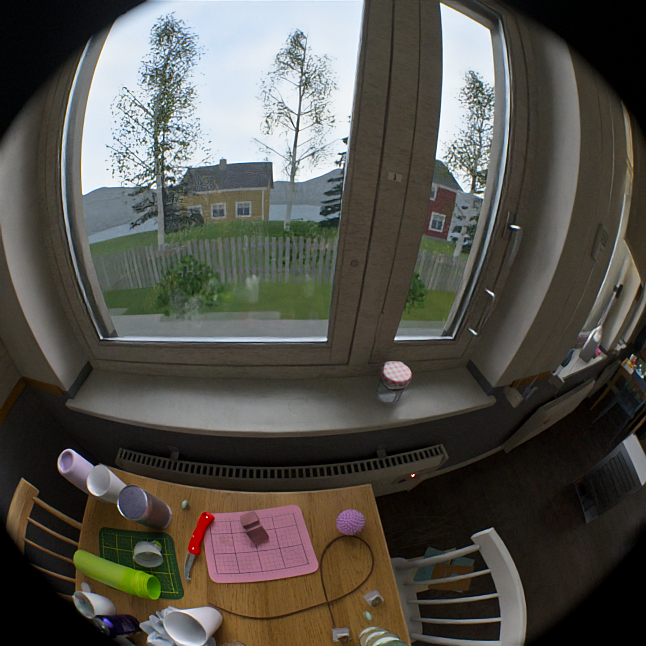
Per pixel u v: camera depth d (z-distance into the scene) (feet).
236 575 0.821
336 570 0.955
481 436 2.869
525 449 3.871
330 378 2.159
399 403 1.946
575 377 2.871
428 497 3.271
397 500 3.270
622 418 3.594
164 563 0.717
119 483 0.930
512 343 1.743
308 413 1.794
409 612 0.899
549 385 2.504
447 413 1.858
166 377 1.885
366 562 1.008
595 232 0.984
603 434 3.411
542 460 3.469
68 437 1.689
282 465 2.221
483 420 2.450
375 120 0.987
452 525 2.700
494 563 0.695
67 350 1.312
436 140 1.078
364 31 0.529
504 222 1.447
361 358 2.084
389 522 2.907
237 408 1.745
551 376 2.175
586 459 2.958
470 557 2.049
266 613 0.605
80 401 1.332
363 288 1.676
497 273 1.746
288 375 2.089
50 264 0.976
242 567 0.886
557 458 3.372
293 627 0.529
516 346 1.690
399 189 1.268
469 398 2.009
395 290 1.730
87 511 0.732
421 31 0.468
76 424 1.581
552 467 3.202
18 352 0.848
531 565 1.365
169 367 1.856
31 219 0.596
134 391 1.651
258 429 1.607
